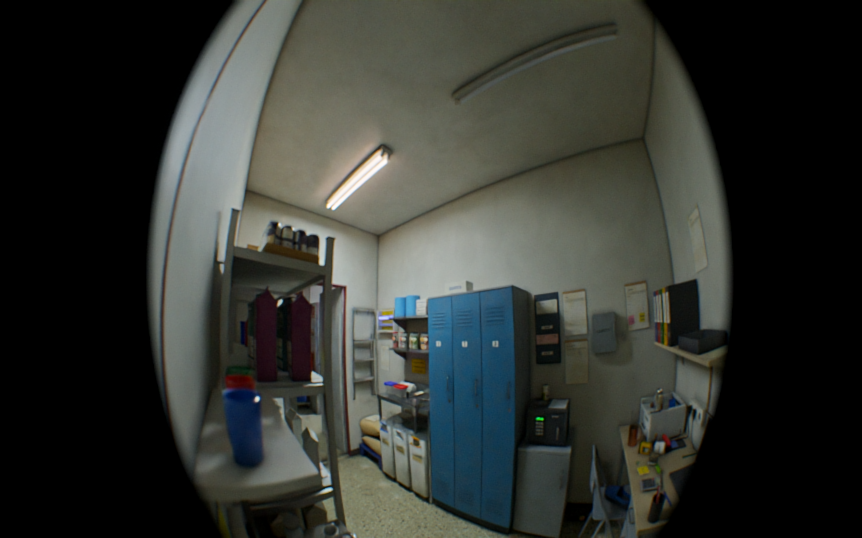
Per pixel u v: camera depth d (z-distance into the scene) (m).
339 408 2.963
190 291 0.210
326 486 0.716
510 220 2.264
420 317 2.558
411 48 1.053
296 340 0.750
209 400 0.338
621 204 1.533
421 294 2.967
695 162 0.569
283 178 1.976
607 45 0.795
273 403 0.468
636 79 0.892
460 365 1.909
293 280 1.008
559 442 1.399
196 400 0.207
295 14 0.662
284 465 0.240
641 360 1.309
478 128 1.683
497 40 0.994
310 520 0.629
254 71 0.367
